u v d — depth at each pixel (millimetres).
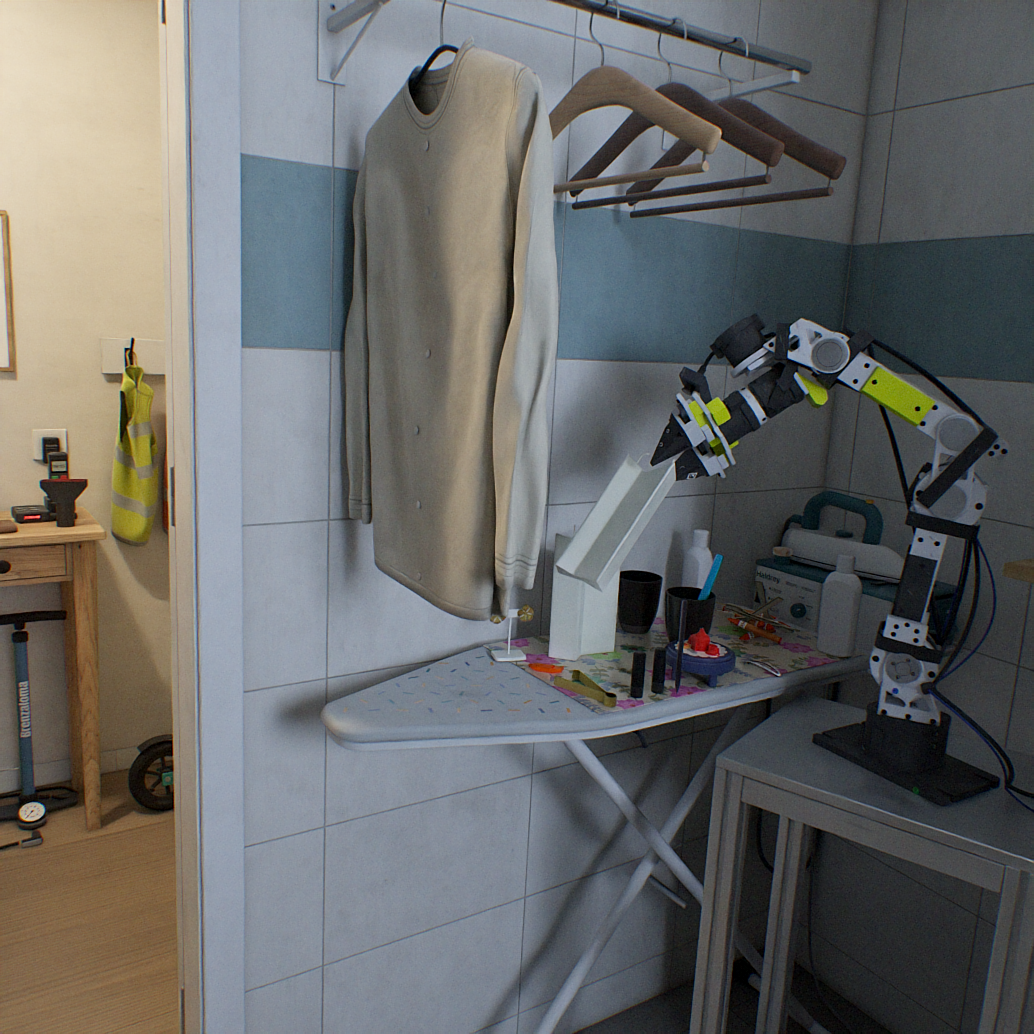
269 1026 1502
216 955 1414
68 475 2507
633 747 1838
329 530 1398
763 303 1802
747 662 1507
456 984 1701
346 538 1415
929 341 1777
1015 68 1611
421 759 1566
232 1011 1447
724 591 1895
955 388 1739
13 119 2430
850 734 1341
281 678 1400
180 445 1312
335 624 1432
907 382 1228
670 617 1530
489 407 1006
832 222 1865
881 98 1830
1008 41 1618
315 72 1261
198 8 1158
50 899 2240
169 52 1231
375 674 1487
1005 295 1650
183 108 1191
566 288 1548
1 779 2709
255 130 1233
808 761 1269
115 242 2615
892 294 1837
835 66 1789
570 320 1564
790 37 1713
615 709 1296
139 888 2301
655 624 1698
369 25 1167
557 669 1417
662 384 1701
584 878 1830
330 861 1507
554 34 1448
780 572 1803
